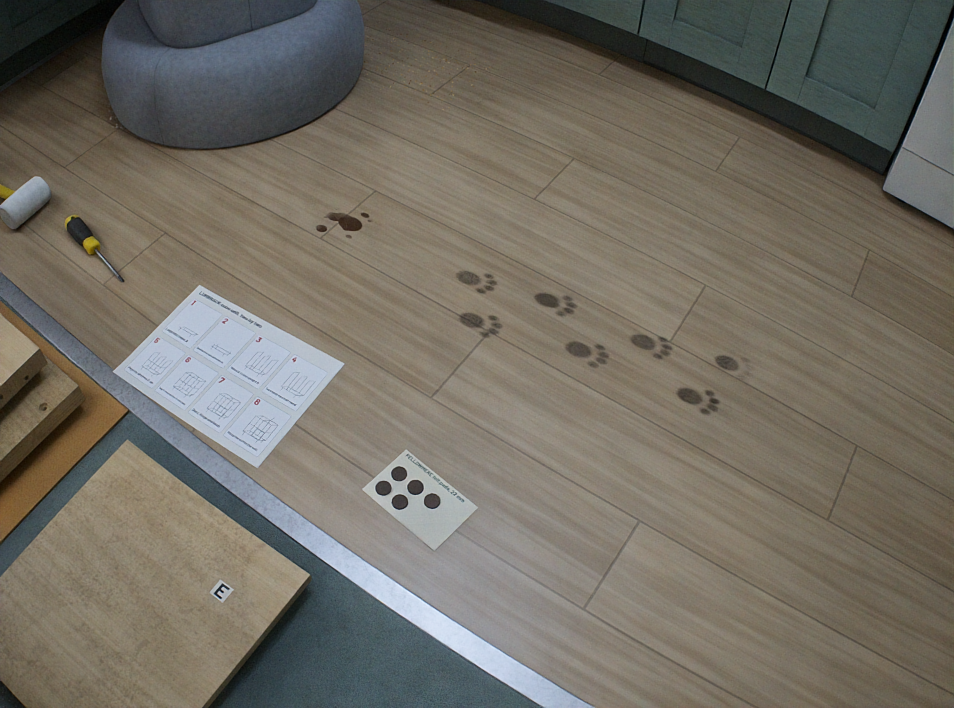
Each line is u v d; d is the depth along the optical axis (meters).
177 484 1.010
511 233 1.385
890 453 1.126
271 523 1.028
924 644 0.928
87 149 1.509
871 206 1.494
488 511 1.056
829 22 1.369
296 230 1.371
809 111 1.581
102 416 1.111
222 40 1.431
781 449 1.129
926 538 1.032
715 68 1.657
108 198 1.415
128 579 0.920
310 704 0.879
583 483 1.087
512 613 0.967
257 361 1.193
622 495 1.077
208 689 0.842
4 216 1.336
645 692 0.902
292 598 0.927
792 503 1.072
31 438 1.026
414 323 1.252
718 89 1.687
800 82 1.486
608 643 0.943
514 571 1.003
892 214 1.484
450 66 1.711
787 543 1.032
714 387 1.196
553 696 0.897
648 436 1.138
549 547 1.026
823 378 1.214
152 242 1.344
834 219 1.459
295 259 1.328
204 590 0.921
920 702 0.874
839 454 1.124
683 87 1.710
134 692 0.829
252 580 0.934
